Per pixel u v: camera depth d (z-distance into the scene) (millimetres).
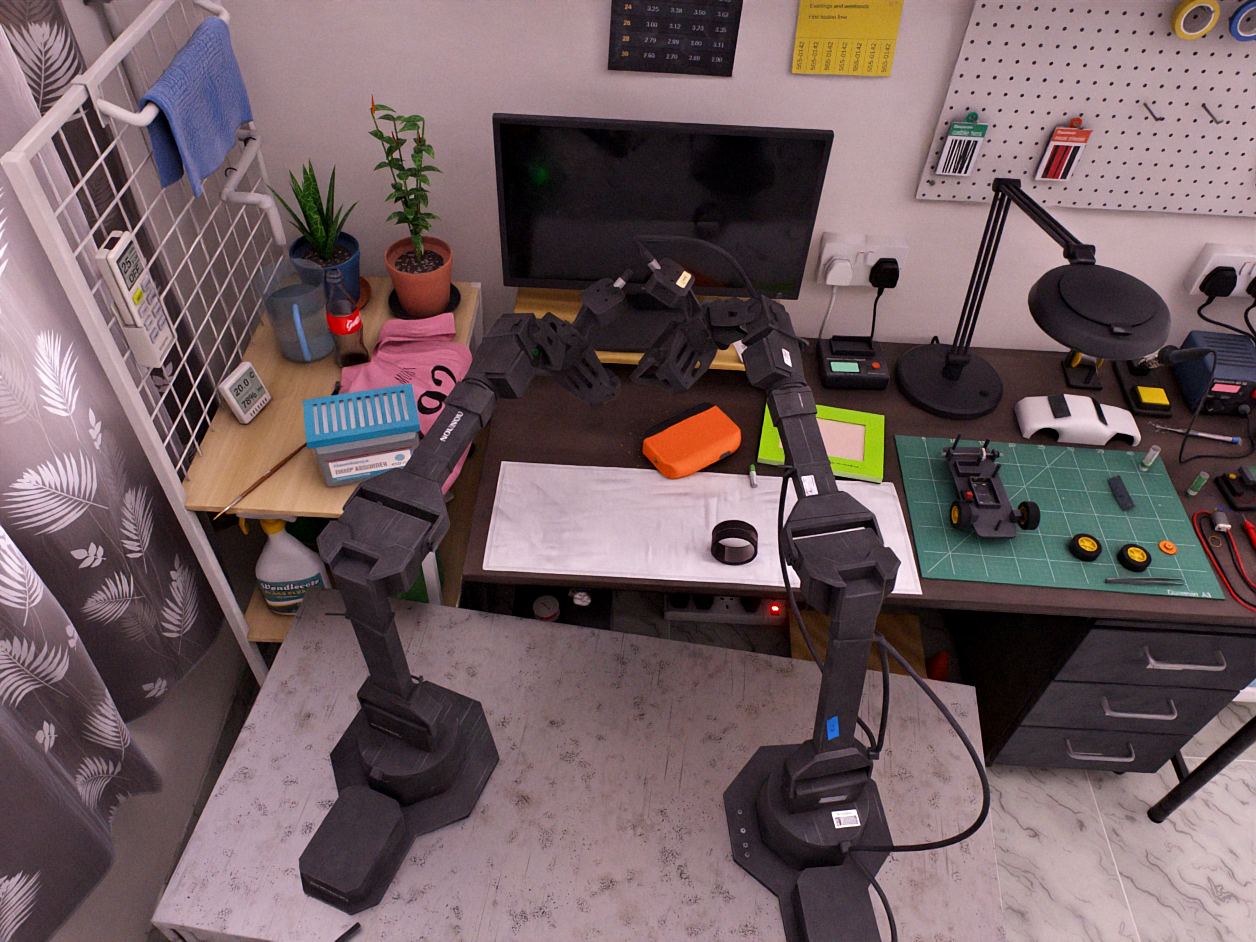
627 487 1490
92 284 1147
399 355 1505
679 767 1244
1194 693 1676
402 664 1042
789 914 1117
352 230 1663
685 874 1151
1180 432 1634
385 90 1472
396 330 1539
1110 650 1583
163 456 1235
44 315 1110
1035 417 1599
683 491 1491
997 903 1146
